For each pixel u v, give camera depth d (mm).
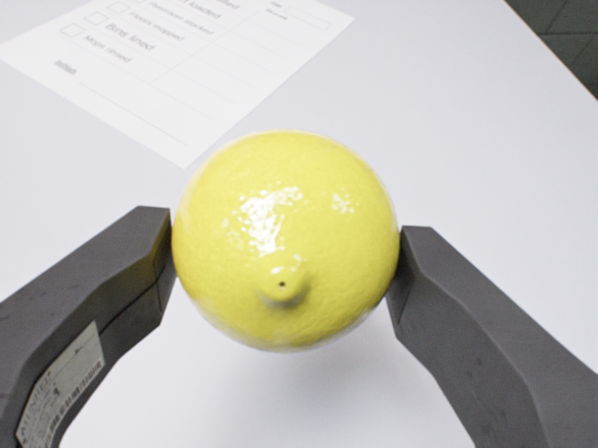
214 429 201
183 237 93
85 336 81
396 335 110
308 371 223
